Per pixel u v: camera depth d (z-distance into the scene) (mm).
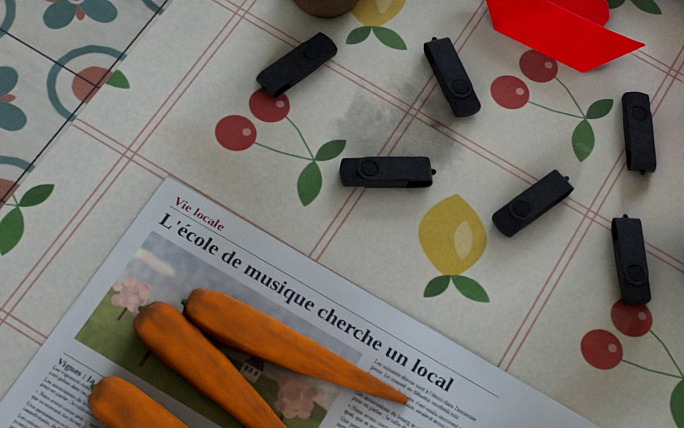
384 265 1134
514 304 1133
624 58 1253
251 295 1107
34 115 2028
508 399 1096
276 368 1083
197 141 1162
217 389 1050
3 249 1098
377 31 1232
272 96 1182
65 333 1074
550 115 1217
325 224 1143
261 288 1110
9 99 2034
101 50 2089
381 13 1241
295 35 1219
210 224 1129
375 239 1143
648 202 1191
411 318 1115
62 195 1125
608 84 1238
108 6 2124
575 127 1214
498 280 1141
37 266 1096
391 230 1149
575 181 1191
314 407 1073
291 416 1068
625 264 1148
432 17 1246
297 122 1182
